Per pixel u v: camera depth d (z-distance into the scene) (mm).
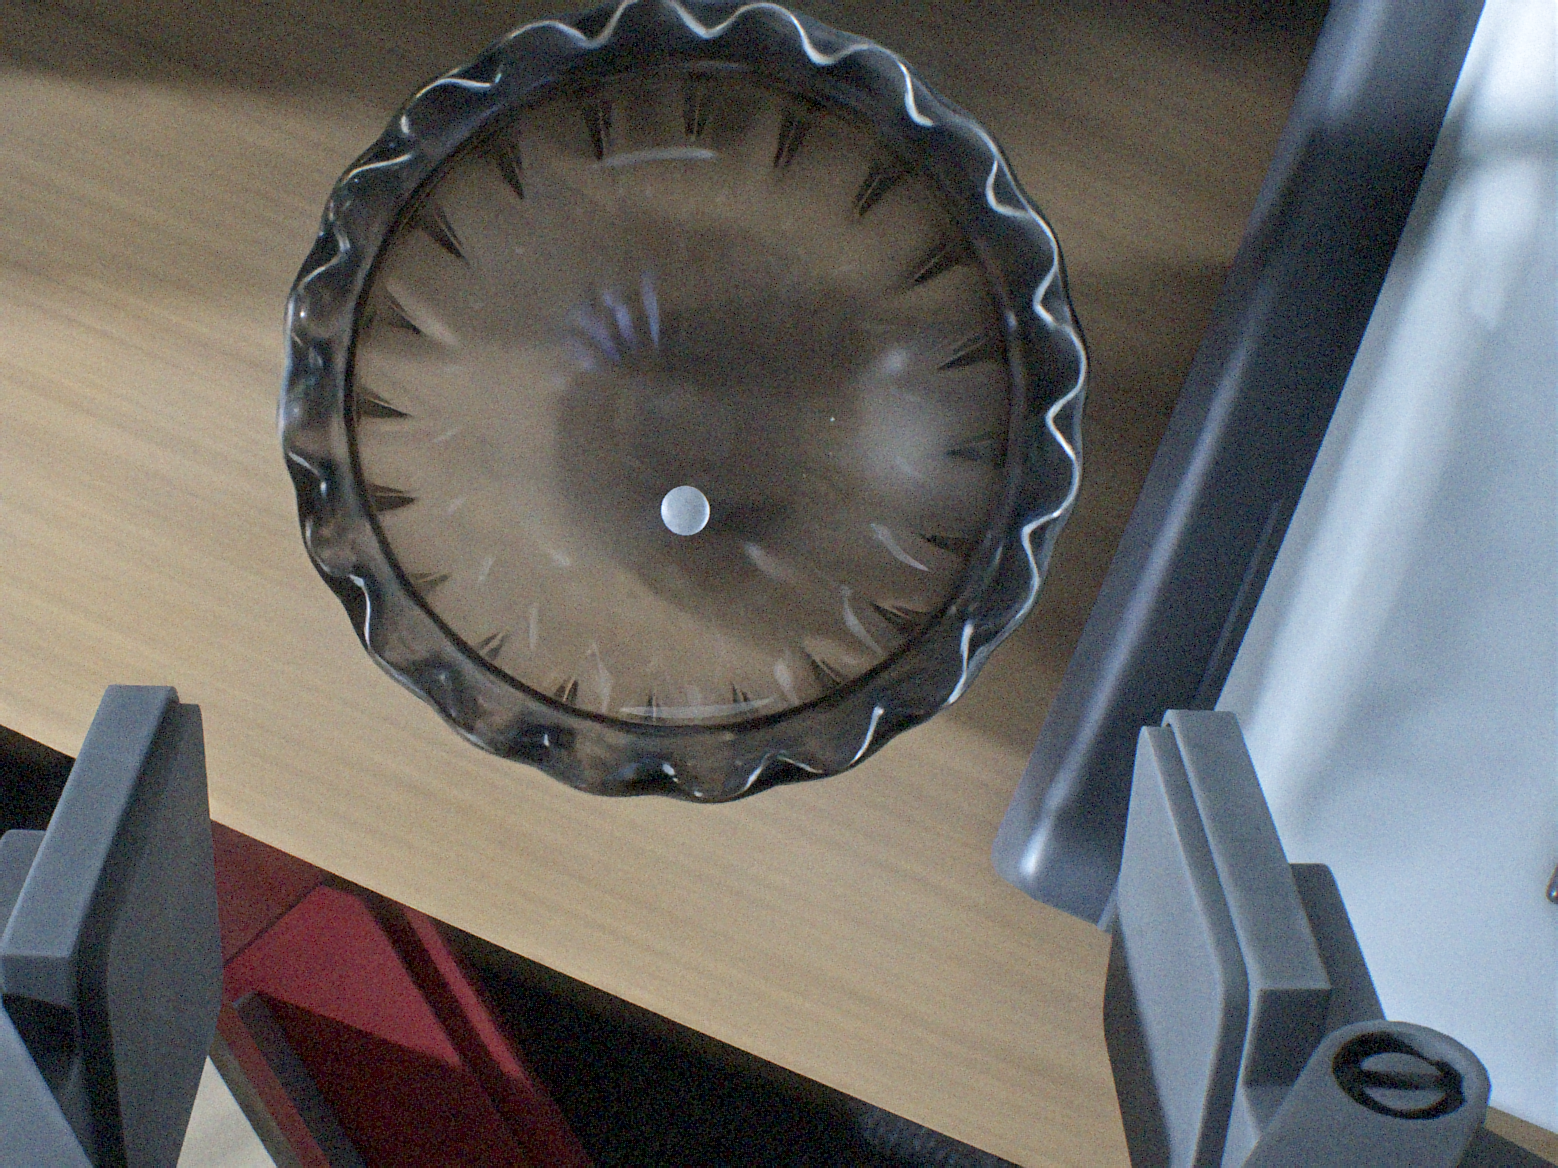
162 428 337
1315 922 178
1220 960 163
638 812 333
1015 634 331
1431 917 261
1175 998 175
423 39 336
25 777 1091
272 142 337
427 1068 931
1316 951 161
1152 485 320
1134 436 330
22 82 339
